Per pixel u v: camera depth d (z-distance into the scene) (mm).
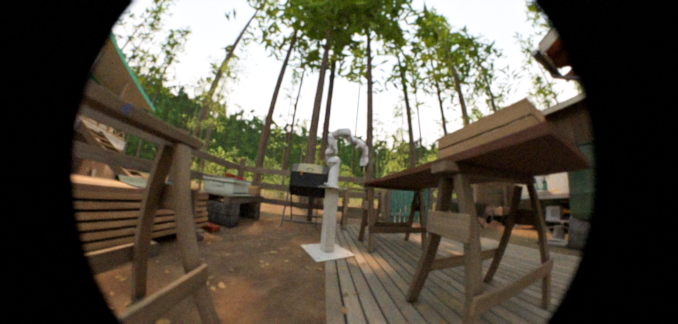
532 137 210
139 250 310
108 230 355
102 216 326
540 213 443
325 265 1082
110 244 345
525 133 228
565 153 205
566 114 1476
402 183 1367
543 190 1558
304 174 2316
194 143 469
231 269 770
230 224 1637
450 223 473
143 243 330
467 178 478
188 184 417
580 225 537
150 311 148
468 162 477
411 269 1020
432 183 1185
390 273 972
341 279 881
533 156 292
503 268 763
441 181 572
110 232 359
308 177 2304
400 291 734
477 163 471
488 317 373
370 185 1713
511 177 514
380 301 649
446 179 554
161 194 406
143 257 326
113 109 155
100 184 335
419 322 465
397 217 3025
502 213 2484
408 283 823
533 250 904
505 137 288
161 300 187
